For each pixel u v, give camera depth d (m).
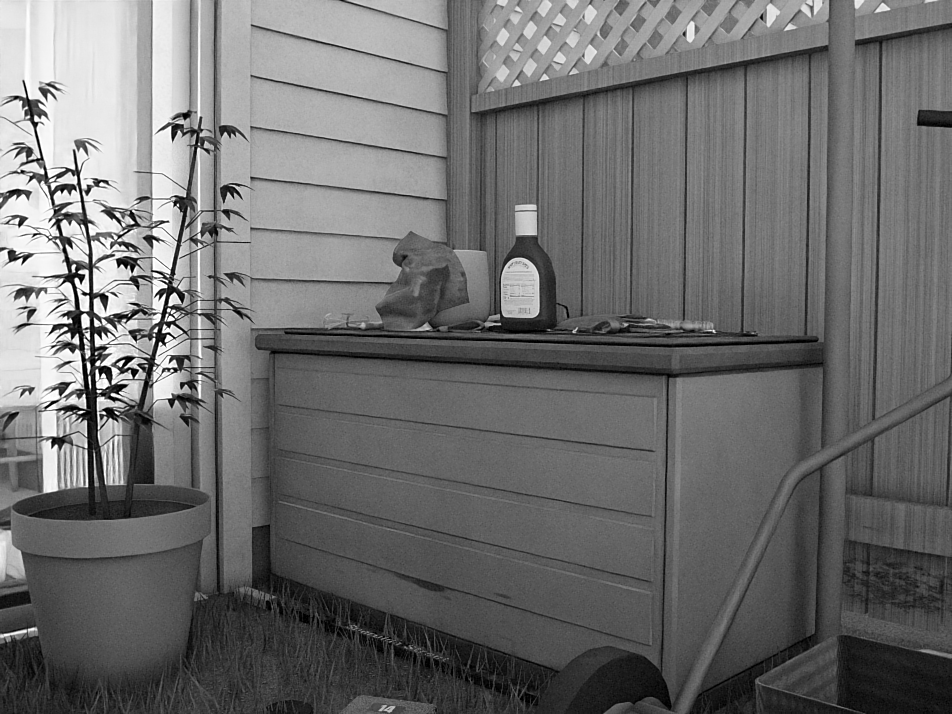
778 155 1.999
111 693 1.595
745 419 1.570
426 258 1.936
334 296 2.386
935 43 1.766
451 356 1.721
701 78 2.120
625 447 1.496
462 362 1.749
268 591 2.204
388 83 2.477
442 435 1.784
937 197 1.775
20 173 1.583
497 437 1.690
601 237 2.327
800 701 1.177
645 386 1.469
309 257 2.325
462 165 2.590
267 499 2.268
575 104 2.370
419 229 2.570
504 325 1.843
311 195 2.326
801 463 1.313
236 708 1.481
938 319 1.782
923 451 1.808
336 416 2.011
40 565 1.576
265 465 2.256
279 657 1.689
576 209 2.378
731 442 1.541
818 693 1.358
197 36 2.110
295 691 1.620
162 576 1.618
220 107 2.126
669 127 2.183
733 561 1.562
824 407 1.656
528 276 1.798
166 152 2.074
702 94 2.120
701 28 2.101
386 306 1.945
